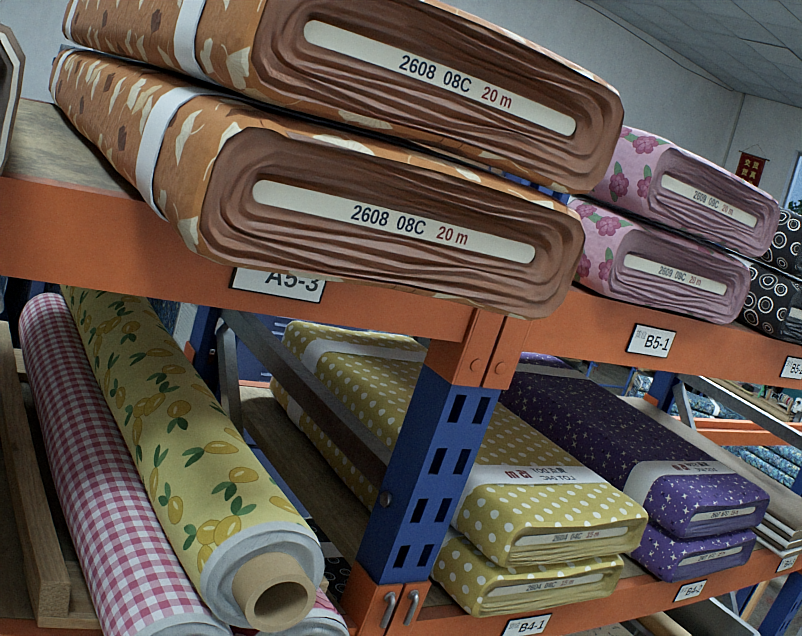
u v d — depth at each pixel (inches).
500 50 15.82
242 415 44.10
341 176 15.15
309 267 15.39
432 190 16.12
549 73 16.55
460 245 17.36
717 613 57.39
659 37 325.73
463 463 27.99
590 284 27.45
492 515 30.14
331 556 47.70
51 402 29.93
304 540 20.15
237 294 20.93
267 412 45.04
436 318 24.51
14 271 17.64
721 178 28.00
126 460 26.28
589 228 27.42
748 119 364.51
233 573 19.45
